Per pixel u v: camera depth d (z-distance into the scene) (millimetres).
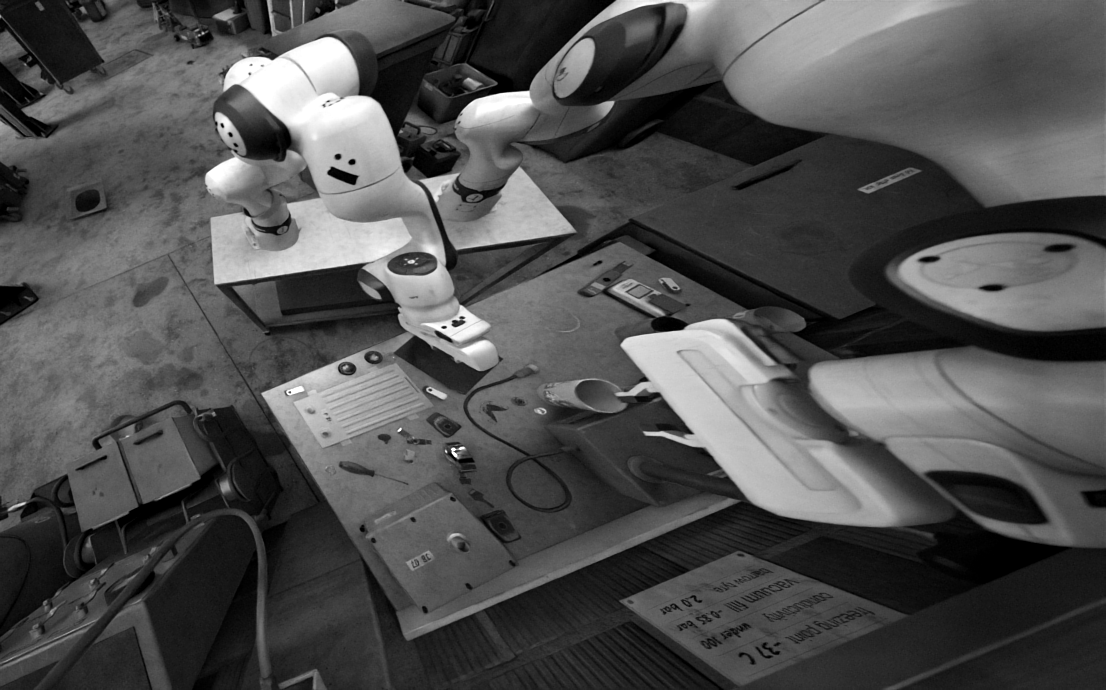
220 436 982
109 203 2703
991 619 176
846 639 322
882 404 187
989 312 157
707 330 277
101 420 1751
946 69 187
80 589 657
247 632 731
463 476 625
